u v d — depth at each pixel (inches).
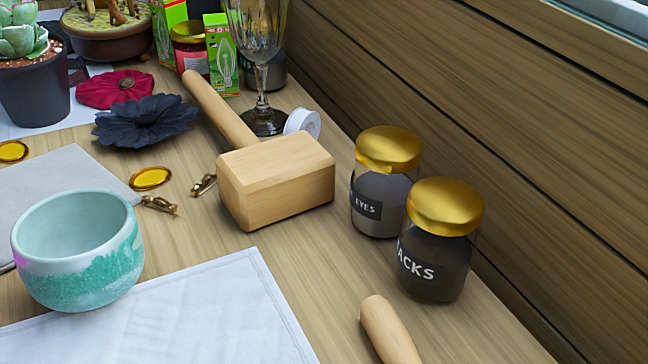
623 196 16.16
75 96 29.77
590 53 15.93
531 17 17.59
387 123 27.84
